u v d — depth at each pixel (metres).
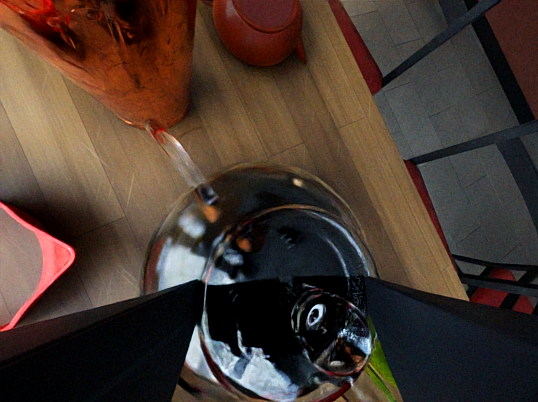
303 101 0.228
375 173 0.239
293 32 0.192
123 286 0.166
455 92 1.833
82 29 0.072
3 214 0.153
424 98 1.732
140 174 0.179
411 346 0.059
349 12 1.650
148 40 0.087
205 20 0.212
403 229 0.239
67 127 0.170
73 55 0.083
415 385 0.058
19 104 0.164
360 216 0.227
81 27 0.071
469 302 0.051
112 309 0.052
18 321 0.120
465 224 1.664
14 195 0.156
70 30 0.071
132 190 0.176
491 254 1.692
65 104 0.172
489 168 1.816
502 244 1.736
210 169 0.194
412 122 1.665
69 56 0.084
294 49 0.213
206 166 0.194
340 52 0.249
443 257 0.248
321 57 0.242
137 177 0.178
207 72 0.206
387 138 0.250
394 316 0.067
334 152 0.229
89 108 0.176
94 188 0.170
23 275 0.152
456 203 1.670
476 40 1.999
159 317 0.062
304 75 0.233
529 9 1.699
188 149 0.192
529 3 1.688
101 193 0.170
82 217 0.165
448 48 1.885
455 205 1.664
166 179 0.184
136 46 0.086
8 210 0.125
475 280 0.584
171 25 0.089
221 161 0.198
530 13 1.703
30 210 0.158
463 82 1.876
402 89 1.684
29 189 0.159
